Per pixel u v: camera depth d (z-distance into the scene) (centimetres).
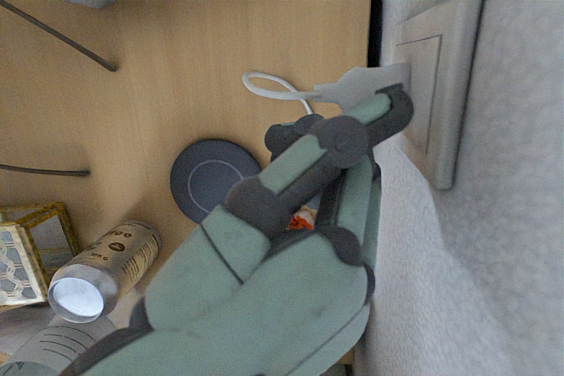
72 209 38.7
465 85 13.5
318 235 11.3
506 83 11.0
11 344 38.7
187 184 35.8
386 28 30.3
